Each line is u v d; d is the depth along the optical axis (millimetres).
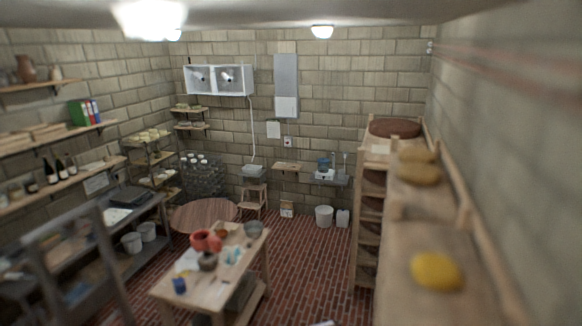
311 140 4372
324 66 3933
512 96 1161
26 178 2754
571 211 743
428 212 1619
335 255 3951
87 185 3434
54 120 3028
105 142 3609
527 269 924
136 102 3999
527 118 1021
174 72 4610
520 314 887
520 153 1047
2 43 2564
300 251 4035
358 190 2846
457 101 2057
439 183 1938
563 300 740
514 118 1124
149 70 4163
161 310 2399
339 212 4475
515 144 1094
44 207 3015
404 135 3282
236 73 4195
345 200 4575
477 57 1684
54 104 3013
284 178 4743
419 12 1623
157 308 3205
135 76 3943
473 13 1745
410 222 1580
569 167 768
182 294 2291
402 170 1972
